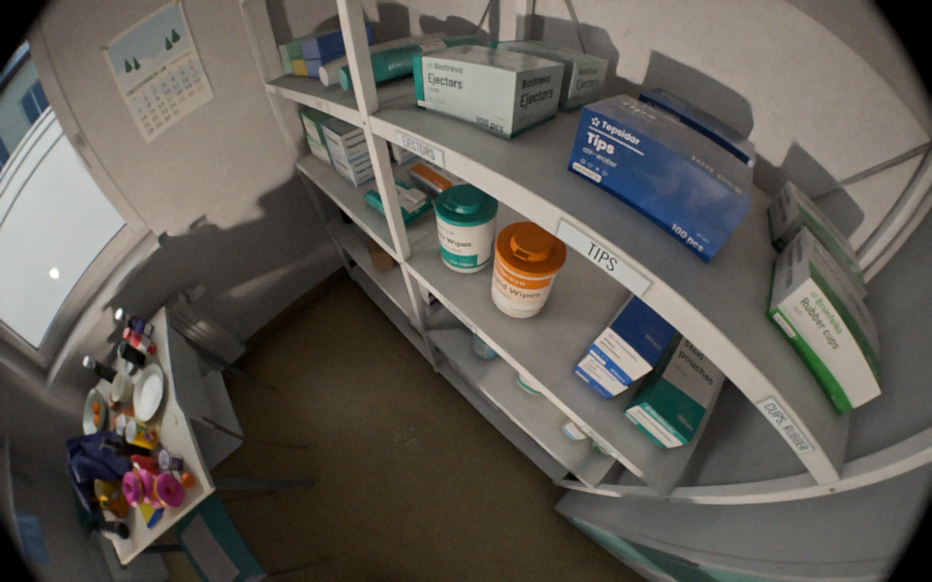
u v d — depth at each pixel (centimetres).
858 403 8.0
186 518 59.0
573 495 94.2
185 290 95.7
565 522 101.2
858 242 15.7
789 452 21.2
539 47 34.4
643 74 35.2
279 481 87.4
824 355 12.1
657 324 37.2
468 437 125.4
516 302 53.5
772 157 25.4
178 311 89.6
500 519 104.3
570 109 36.2
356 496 109.5
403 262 68.0
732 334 16.9
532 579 86.8
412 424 128.9
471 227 52.7
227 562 53.2
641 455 42.7
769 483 17.8
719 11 16.2
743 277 19.9
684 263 20.8
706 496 28.2
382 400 135.1
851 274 12.9
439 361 133.5
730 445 38.2
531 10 38.2
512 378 90.2
